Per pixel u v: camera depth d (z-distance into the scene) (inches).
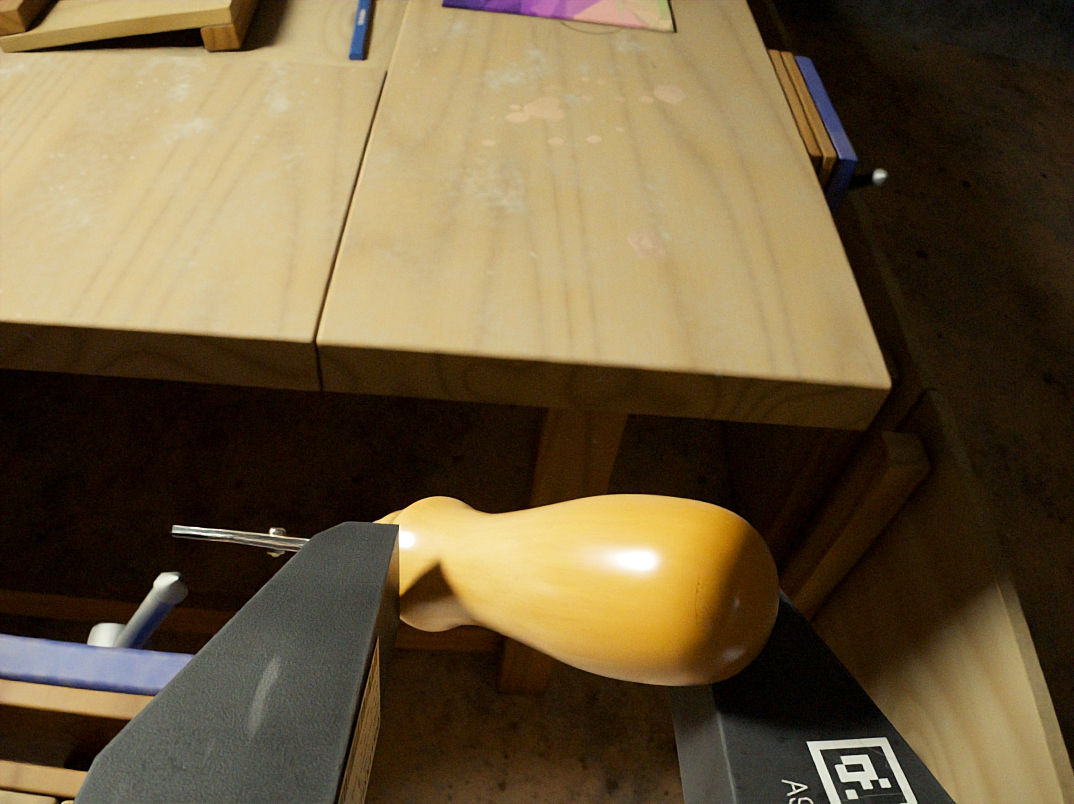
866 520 34.50
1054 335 73.19
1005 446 63.45
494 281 19.86
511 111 24.85
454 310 19.09
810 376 19.02
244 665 4.85
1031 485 61.14
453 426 58.82
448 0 29.11
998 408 66.10
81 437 54.64
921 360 34.00
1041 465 62.59
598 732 46.03
